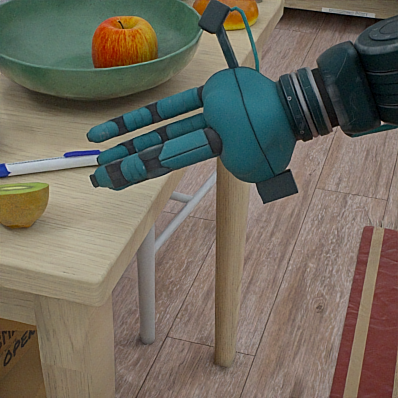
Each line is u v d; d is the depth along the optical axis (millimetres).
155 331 1689
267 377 1588
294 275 1843
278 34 2964
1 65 891
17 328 1155
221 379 1582
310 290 1802
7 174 805
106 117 915
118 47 933
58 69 853
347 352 1640
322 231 1982
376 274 1843
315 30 2999
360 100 673
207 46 1077
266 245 1933
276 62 2768
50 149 856
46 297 745
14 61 868
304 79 670
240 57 1050
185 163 671
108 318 797
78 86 868
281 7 1225
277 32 2979
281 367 1610
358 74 665
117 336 1675
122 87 879
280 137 674
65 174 817
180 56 898
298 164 2233
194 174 2184
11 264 701
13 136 877
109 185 698
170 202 2074
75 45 1042
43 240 727
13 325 1152
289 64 2757
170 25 1030
